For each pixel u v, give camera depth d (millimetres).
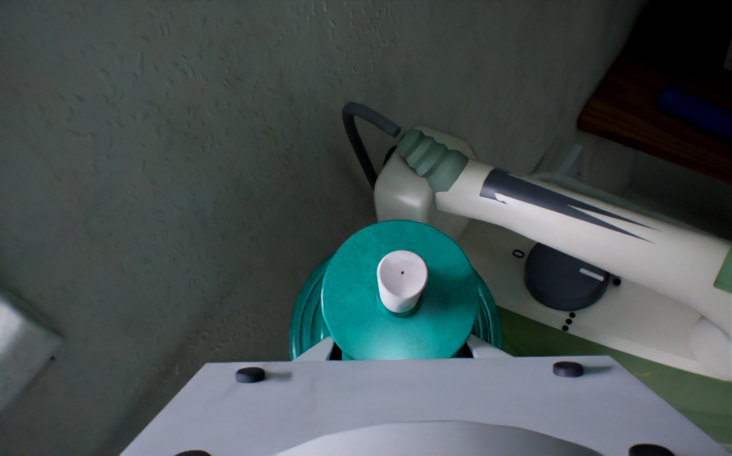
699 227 1197
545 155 775
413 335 203
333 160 440
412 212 336
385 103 461
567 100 763
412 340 203
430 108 515
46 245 292
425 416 113
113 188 308
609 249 286
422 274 173
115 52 279
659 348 325
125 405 379
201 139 338
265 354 476
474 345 209
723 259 265
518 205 307
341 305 206
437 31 475
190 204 352
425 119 516
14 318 256
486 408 116
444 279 207
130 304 348
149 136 311
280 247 434
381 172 345
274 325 469
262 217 406
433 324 204
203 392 129
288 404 121
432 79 498
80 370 340
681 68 812
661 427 106
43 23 250
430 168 326
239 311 428
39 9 246
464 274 207
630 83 820
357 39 405
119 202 314
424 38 465
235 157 364
